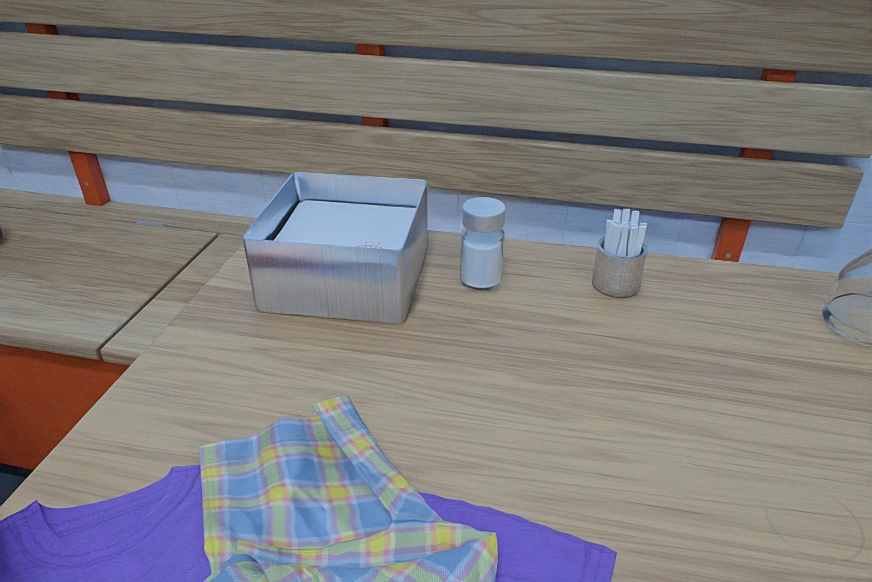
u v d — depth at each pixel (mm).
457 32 991
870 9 857
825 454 439
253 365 512
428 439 449
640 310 575
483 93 1034
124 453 437
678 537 385
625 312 573
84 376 1055
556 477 422
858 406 477
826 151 967
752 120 966
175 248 1228
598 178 1069
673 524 393
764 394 487
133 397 482
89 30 1186
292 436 437
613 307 579
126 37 1177
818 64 906
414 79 1046
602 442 447
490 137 1083
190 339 539
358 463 403
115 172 1353
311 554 362
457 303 583
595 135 1033
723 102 961
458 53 1061
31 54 1179
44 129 1265
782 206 1027
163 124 1199
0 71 1214
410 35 1009
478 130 1126
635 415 468
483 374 504
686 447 443
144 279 1139
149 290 1111
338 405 438
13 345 1019
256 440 442
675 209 1069
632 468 428
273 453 420
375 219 614
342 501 396
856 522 394
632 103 991
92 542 372
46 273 1154
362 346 532
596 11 932
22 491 411
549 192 1102
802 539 385
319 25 1032
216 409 472
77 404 1102
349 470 420
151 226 1299
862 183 1033
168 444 444
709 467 429
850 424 462
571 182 1084
